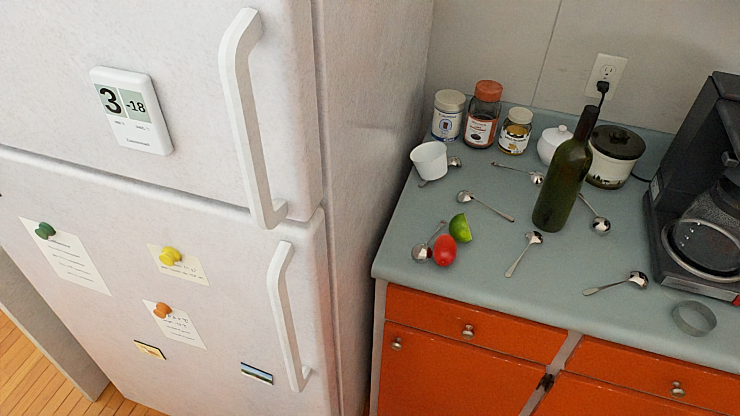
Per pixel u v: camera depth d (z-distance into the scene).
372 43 0.673
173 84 0.501
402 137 1.084
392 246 0.980
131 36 0.474
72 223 0.794
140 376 1.280
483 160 1.194
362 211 0.863
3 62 0.566
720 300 0.893
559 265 0.951
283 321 0.668
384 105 0.836
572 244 0.993
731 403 0.901
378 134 0.843
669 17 0.986
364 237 0.934
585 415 1.098
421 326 1.057
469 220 1.038
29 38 0.523
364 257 0.981
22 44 0.533
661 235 0.954
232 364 0.992
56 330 1.369
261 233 0.634
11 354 1.731
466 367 1.116
